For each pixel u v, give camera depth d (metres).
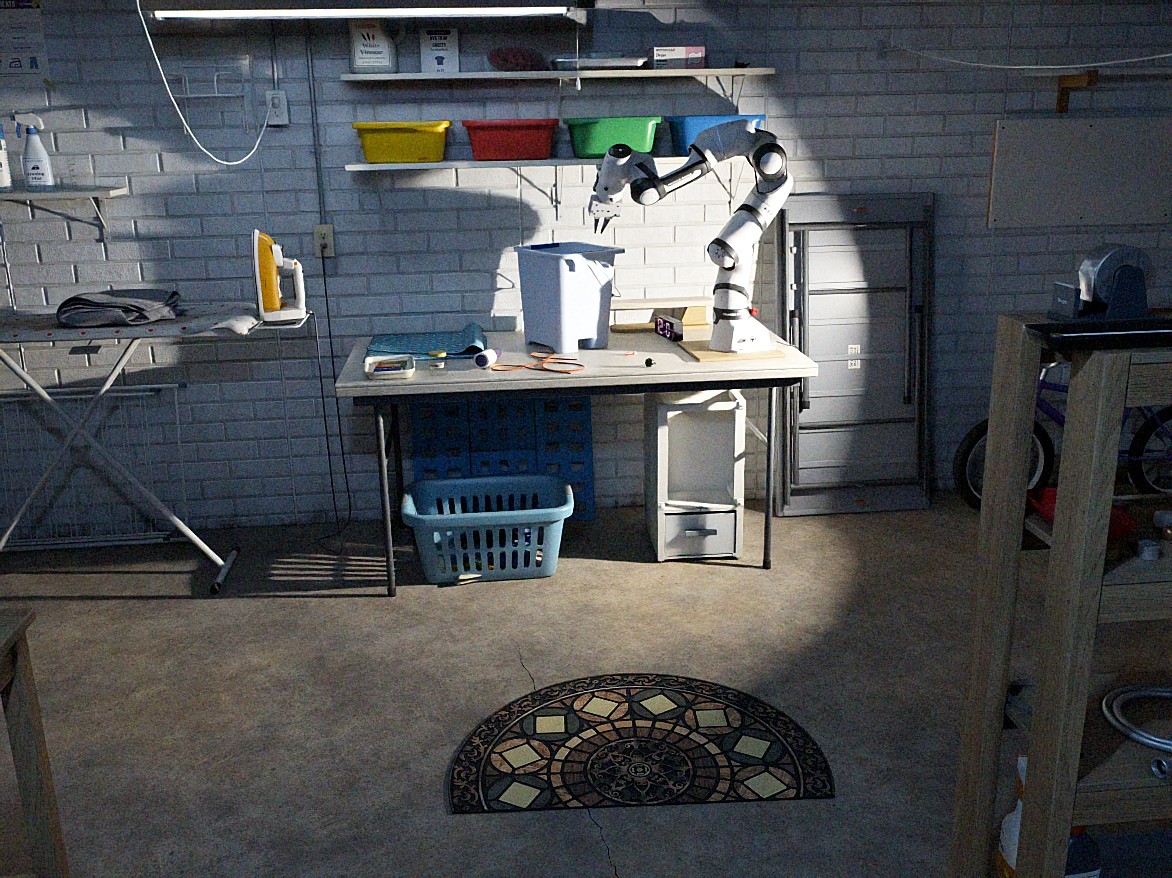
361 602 3.568
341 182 3.913
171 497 4.174
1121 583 1.639
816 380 4.180
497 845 2.366
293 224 3.936
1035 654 3.146
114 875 2.295
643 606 3.500
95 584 3.747
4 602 3.620
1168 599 1.658
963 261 4.246
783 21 3.917
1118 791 1.750
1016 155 4.112
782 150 3.337
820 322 4.138
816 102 4.010
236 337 4.029
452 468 4.265
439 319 4.089
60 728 2.858
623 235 4.074
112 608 3.559
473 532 3.838
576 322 3.690
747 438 4.354
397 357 3.581
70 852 2.370
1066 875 1.851
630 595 3.582
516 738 2.764
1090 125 4.107
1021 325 1.766
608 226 4.063
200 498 4.192
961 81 4.044
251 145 3.846
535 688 3.012
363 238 3.981
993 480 1.889
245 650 3.260
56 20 3.668
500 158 3.724
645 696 2.945
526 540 3.787
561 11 3.233
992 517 1.900
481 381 3.377
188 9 3.071
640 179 3.372
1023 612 3.408
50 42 3.685
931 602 3.489
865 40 3.966
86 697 3.010
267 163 3.869
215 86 3.604
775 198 3.449
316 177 3.899
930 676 3.035
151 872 2.302
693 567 3.793
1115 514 1.822
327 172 3.903
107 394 4.027
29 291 3.906
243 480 4.186
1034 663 3.095
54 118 3.753
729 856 2.317
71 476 4.056
